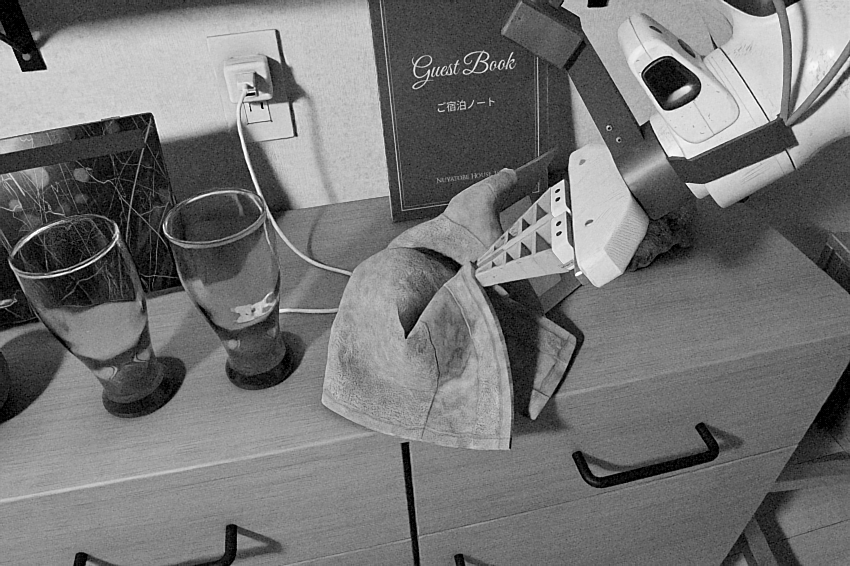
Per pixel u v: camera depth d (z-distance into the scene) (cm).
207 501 47.5
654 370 49.6
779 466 67.1
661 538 72.3
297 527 52.7
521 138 66.6
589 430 52.9
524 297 52.0
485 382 46.5
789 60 28.1
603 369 49.9
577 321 54.6
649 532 70.3
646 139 36.1
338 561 58.2
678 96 32.1
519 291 51.6
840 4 28.9
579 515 63.1
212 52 59.1
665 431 56.0
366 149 70.2
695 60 32.4
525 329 50.7
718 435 58.9
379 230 67.3
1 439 46.3
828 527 117.7
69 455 44.9
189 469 44.0
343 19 60.5
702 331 52.9
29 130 60.3
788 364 53.6
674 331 53.0
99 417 47.8
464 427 45.6
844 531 116.8
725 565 113.2
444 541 60.2
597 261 34.6
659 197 36.4
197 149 65.7
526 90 64.4
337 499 51.2
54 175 50.4
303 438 45.6
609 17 66.3
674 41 32.8
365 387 47.8
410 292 45.0
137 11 55.8
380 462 49.1
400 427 45.7
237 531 51.2
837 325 52.7
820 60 29.5
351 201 72.5
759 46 31.7
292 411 47.7
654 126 35.9
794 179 88.0
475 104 64.1
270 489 48.3
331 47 62.0
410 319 44.4
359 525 54.7
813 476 112.2
